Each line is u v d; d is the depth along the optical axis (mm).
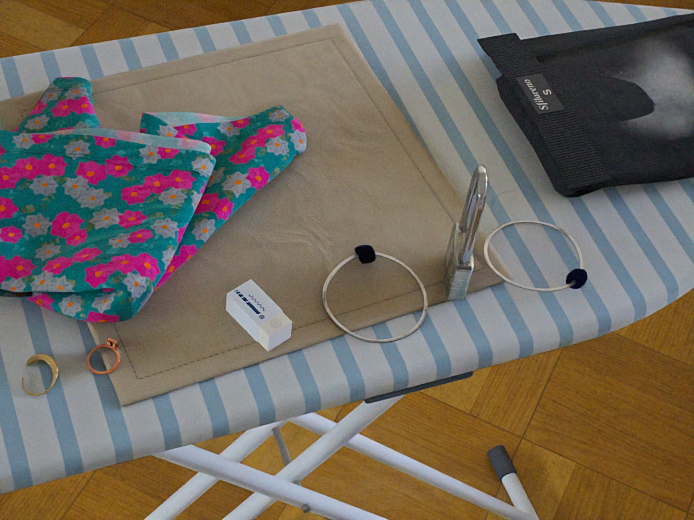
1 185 852
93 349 794
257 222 880
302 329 825
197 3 2392
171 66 970
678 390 1937
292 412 796
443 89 989
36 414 766
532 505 1783
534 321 852
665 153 944
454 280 838
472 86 995
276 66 983
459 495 1567
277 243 870
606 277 884
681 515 1798
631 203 932
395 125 955
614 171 927
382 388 814
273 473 1771
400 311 843
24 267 816
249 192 877
